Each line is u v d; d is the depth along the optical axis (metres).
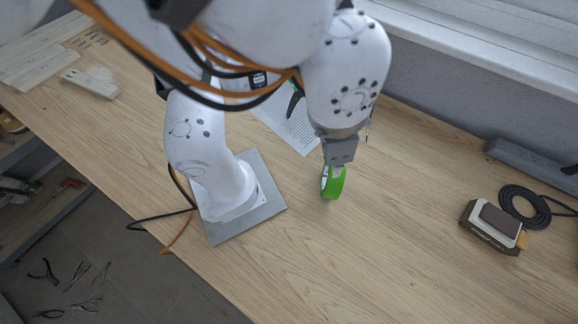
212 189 0.324
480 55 0.409
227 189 0.344
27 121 0.572
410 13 0.469
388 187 0.503
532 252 0.443
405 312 0.393
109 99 0.611
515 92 0.471
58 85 0.632
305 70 0.164
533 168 0.499
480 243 0.450
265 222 0.462
